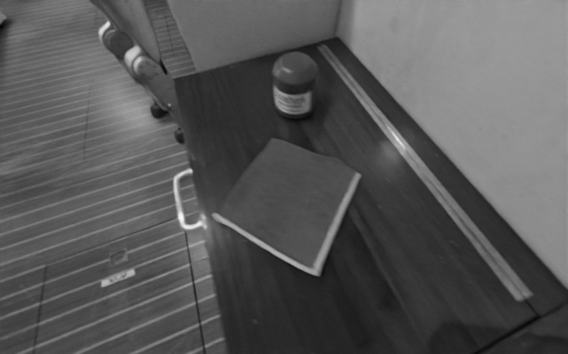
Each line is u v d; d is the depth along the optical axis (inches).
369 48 21.28
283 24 22.81
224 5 19.59
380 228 14.36
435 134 17.48
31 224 33.49
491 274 12.92
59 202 35.21
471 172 15.69
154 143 40.78
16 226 33.37
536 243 13.30
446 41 14.29
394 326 11.76
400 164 16.74
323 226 14.04
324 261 13.42
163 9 65.58
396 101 20.04
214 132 18.60
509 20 11.07
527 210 13.16
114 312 27.68
